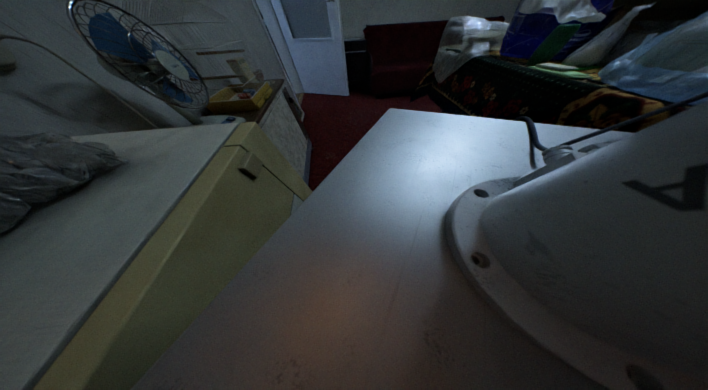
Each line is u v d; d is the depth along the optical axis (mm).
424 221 95
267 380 56
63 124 294
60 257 108
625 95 329
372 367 57
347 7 1764
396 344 60
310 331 64
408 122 182
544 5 486
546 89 442
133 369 83
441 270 77
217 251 143
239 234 172
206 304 125
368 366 57
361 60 1992
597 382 52
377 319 66
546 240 51
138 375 85
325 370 57
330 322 66
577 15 466
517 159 130
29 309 88
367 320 65
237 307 70
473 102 706
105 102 352
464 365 56
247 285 76
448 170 125
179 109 419
